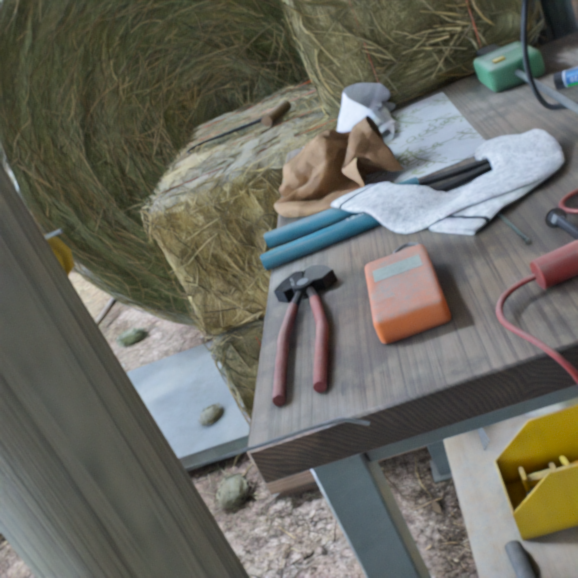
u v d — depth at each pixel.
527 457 1.319
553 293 0.633
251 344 1.776
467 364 0.594
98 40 2.473
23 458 0.409
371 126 1.144
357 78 1.502
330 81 1.497
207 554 0.488
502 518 1.286
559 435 1.296
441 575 1.513
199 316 1.744
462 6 1.436
